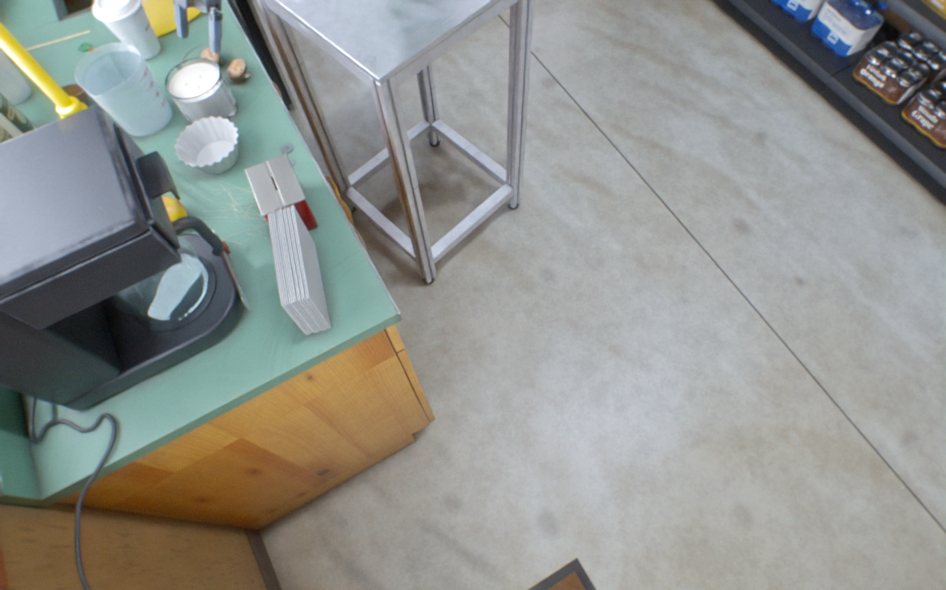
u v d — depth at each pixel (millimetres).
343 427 1275
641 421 1720
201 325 876
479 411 1750
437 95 2318
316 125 1657
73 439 850
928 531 1558
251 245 988
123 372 847
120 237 634
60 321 742
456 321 1883
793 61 2284
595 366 1800
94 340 807
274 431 1088
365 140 2228
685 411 1728
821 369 1769
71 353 748
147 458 907
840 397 1729
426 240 1707
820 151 2136
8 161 666
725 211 2033
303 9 1206
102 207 632
